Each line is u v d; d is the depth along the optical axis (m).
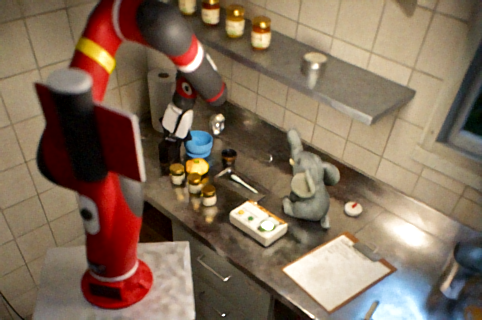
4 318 2.071
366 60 1.470
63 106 0.895
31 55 1.522
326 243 1.549
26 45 1.495
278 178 1.783
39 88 0.974
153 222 2.156
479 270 1.408
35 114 1.640
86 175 1.016
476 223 1.501
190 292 1.345
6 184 1.709
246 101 1.926
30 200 1.819
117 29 1.167
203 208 1.638
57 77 0.885
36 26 1.486
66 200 1.945
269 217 1.548
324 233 1.588
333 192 1.743
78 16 1.564
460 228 1.526
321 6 1.483
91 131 0.948
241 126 1.996
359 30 1.437
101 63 1.174
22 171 1.725
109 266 1.208
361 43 1.453
